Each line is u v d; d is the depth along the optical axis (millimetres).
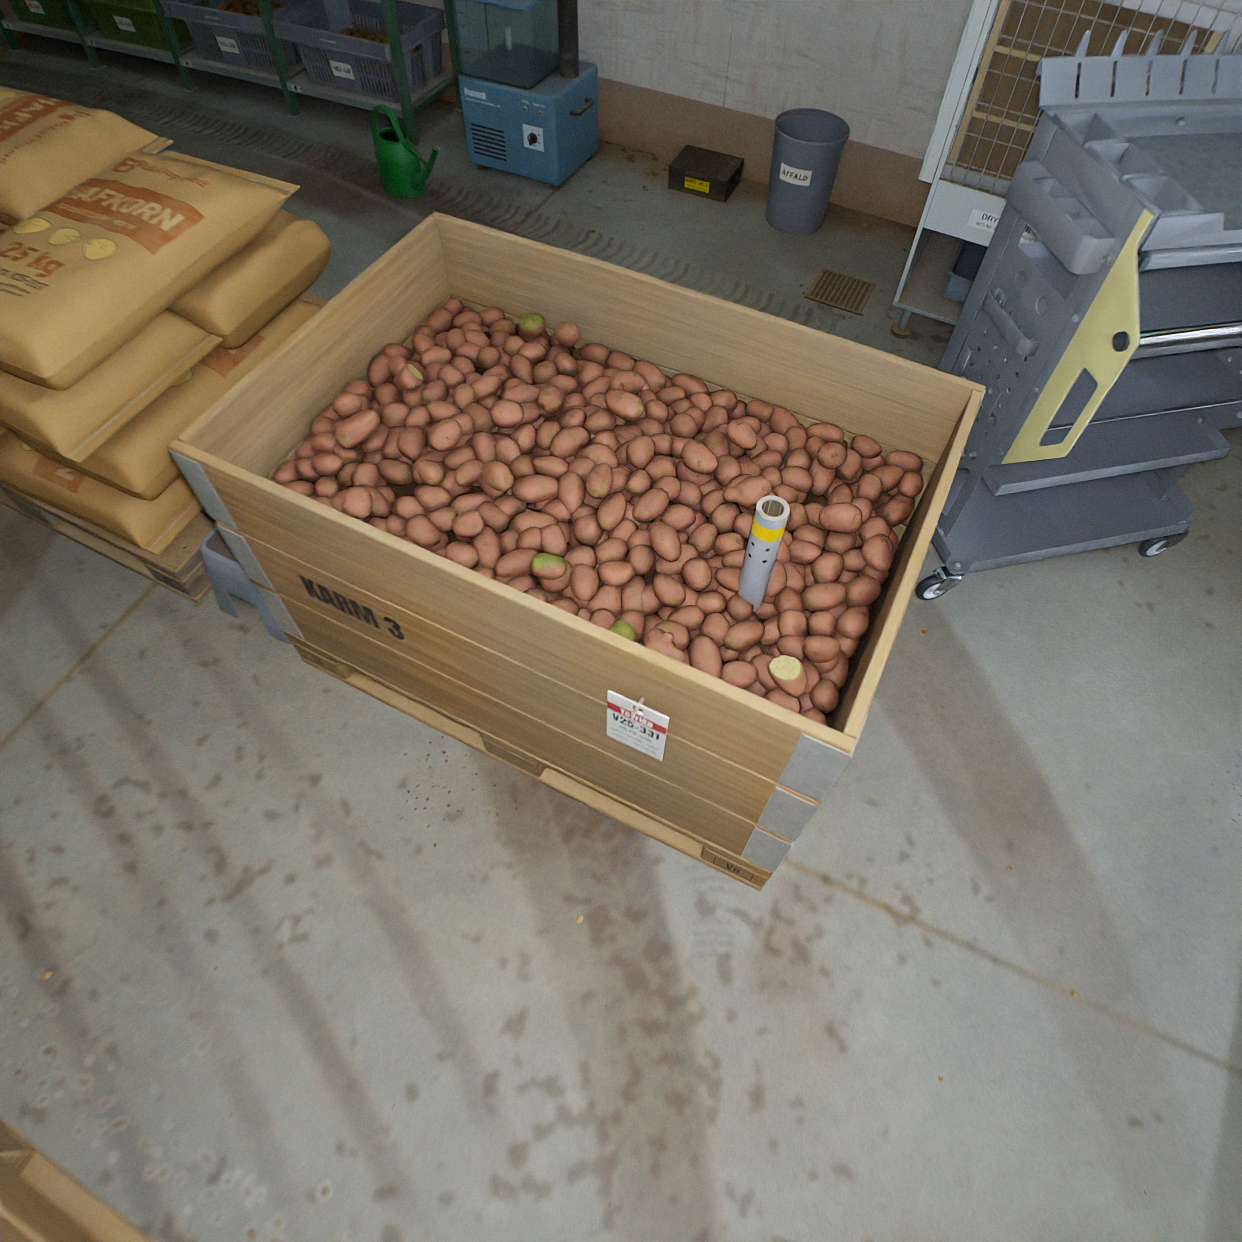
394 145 2896
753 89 2868
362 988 1538
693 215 2995
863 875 1671
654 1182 1371
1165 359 1815
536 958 1575
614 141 3282
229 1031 1489
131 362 1642
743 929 1610
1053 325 1484
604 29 2938
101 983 1528
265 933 1589
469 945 1586
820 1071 1470
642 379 1579
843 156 2907
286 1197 1346
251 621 1991
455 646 1392
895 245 2914
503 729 1615
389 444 1523
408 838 1701
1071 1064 1474
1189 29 1651
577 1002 1532
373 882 1650
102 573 2065
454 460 1472
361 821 1720
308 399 1555
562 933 1601
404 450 1494
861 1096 1447
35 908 1602
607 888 1651
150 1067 1451
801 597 1386
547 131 2869
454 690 1573
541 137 2899
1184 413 1936
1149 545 2077
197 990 1527
